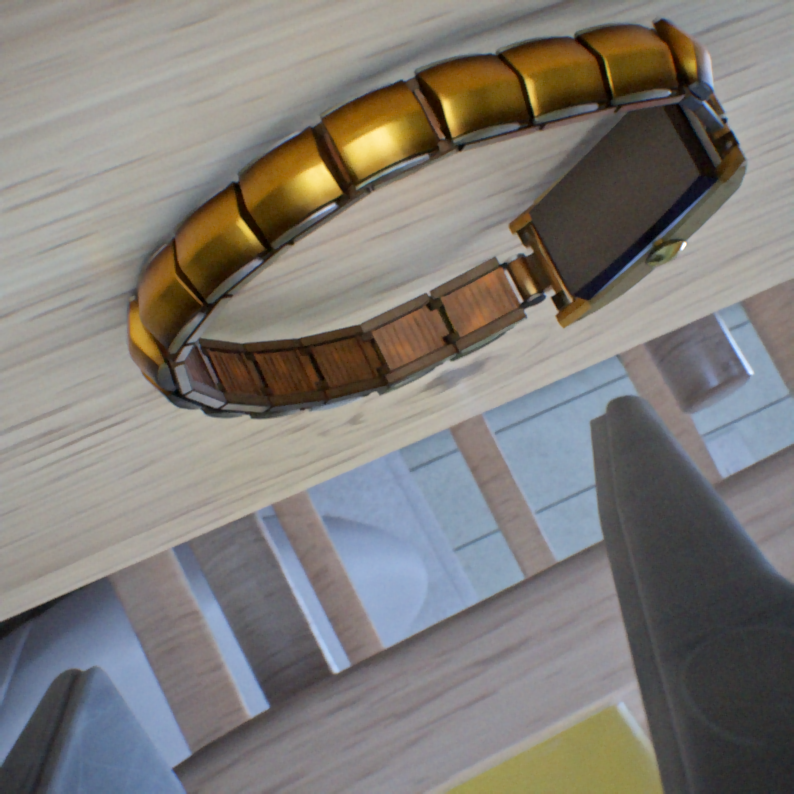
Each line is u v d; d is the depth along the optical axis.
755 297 0.939
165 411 0.230
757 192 0.268
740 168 0.206
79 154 0.166
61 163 0.166
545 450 2.995
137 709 1.593
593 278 0.219
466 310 0.227
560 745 0.488
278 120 0.178
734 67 0.222
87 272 0.187
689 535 0.099
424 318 0.227
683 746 0.084
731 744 0.082
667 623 0.093
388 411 0.273
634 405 0.117
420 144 0.177
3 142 0.158
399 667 0.406
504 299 0.226
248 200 0.179
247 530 0.620
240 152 0.180
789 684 0.083
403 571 1.687
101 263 0.187
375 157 0.176
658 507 0.104
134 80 0.159
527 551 0.902
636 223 0.214
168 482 0.254
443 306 0.228
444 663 0.407
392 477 2.212
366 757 0.400
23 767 0.116
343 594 0.884
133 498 0.252
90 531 0.256
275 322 0.222
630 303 0.285
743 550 0.096
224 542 0.618
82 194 0.172
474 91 0.178
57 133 0.161
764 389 3.111
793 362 0.934
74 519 0.248
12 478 0.225
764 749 0.080
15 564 0.253
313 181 0.177
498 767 0.486
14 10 0.142
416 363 0.225
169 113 0.167
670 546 0.099
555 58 0.182
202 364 0.208
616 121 0.219
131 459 0.239
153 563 0.867
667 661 0.090
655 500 0.104
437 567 2.185
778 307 0.935
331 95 0.179
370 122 0.176
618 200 0.215
